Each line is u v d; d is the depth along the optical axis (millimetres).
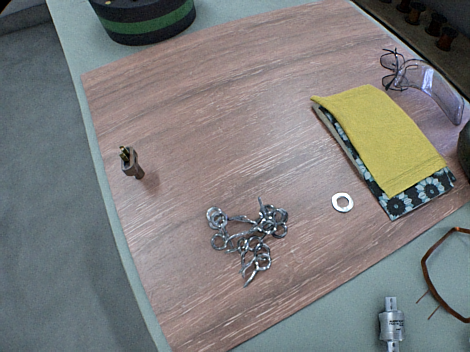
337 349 294
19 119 1397
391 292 319
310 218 338
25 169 1286
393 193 346
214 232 323
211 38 449
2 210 1195
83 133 1390
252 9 497
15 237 1155
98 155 351
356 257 326
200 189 340
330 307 308
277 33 464
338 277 317
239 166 355
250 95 399
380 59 454
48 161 1313
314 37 467
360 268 323
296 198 345
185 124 373
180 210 329
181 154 355
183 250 313
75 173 1299
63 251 1156
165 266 305
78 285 1113
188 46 437
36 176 1276
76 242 1177
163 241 315
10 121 1388
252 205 338
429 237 346
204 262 311
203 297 298
